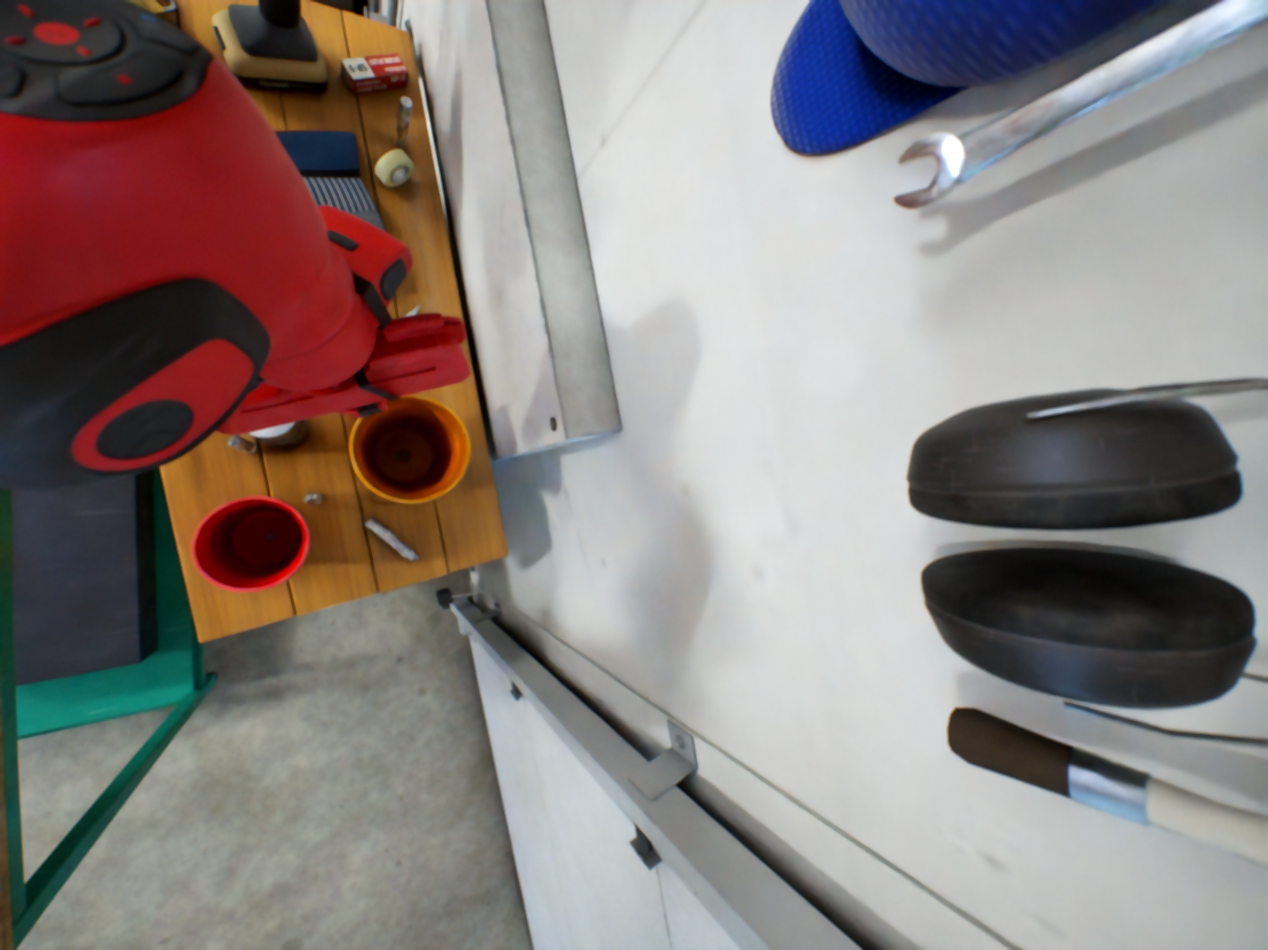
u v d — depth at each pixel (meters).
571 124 0.520
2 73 0.110
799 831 0.406
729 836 0.432
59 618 0.867
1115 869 0.217
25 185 0.119
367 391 0.332
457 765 1.490
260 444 0.558
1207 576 0.149
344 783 1.314
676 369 0.440
